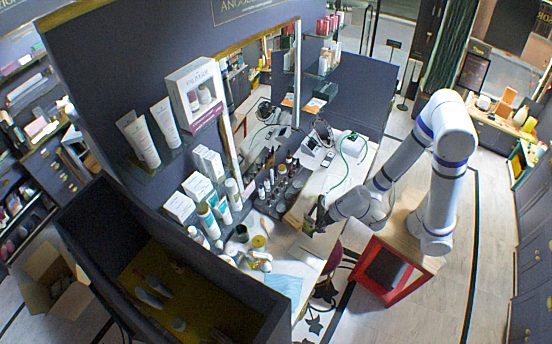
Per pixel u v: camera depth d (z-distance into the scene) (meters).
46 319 1.394
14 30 1.323
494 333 1.431
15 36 1.360
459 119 0.620
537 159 2.198
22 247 1.792
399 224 1.334
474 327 1.504
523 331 1.176
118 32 0.430
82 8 0.328
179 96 0.534
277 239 1.318
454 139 0.626
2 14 1.142
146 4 0.458
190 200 0.703
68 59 0.352
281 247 1.285
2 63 1.339
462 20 2.114
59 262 1.587
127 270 0.685
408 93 3.749
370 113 1.725
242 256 1.231
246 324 0.604
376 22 3.274
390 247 1.259
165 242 0.627
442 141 0.646
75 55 0.363
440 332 1.526
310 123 1.821
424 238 1.034
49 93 1.974
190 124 0.595
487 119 2.758
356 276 1.781
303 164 1.698
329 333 1.603
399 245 1.244
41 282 1.416
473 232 2.129
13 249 1.684
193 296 0.650
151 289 0.651
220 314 0.620
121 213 0.629
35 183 1.987
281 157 1.577
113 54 0.443
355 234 2.184
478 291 1.713
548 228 1.451
